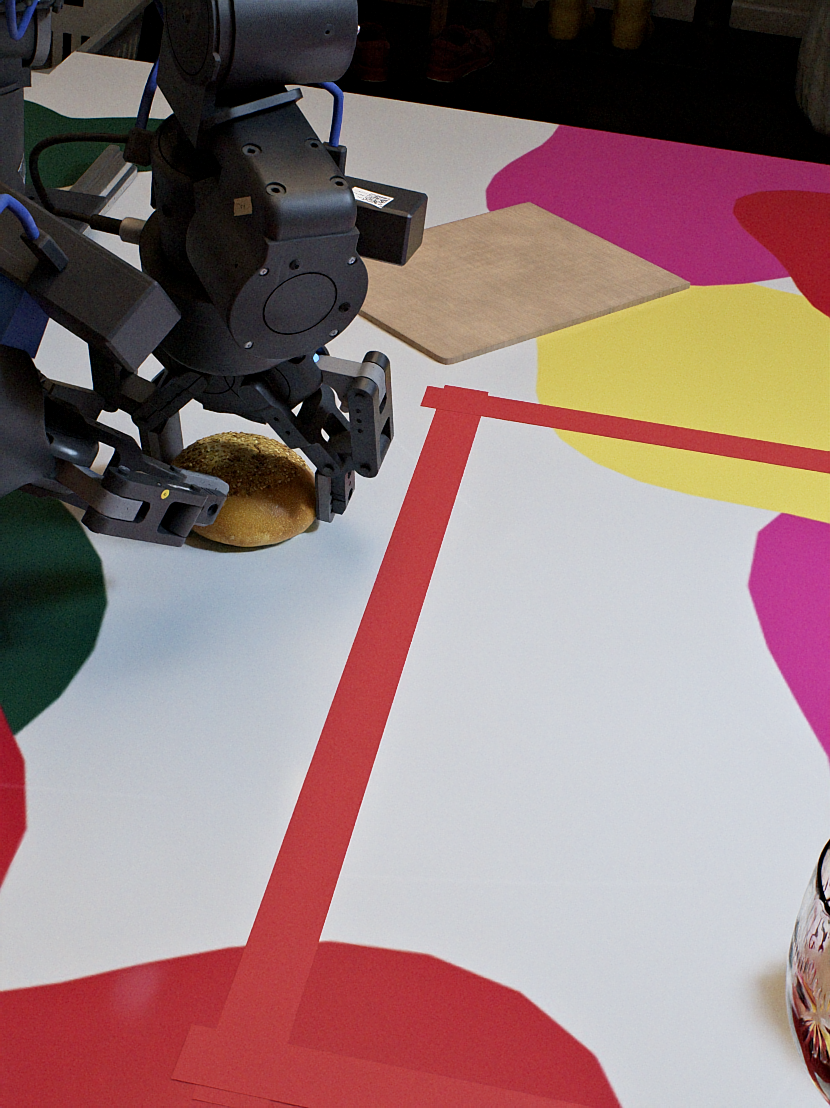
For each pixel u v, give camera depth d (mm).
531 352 1109
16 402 722
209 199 730
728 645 873
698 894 728
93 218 816
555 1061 650
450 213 1275
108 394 889
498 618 873
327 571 893
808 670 862
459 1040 654
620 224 1287
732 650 870
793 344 1153
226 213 723
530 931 702
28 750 762
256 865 718
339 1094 628
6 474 730
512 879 725
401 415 1029
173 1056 635
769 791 785
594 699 828
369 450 861
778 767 799
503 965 686
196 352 806
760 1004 682
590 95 3857
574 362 1103
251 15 688
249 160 706
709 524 963
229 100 728
